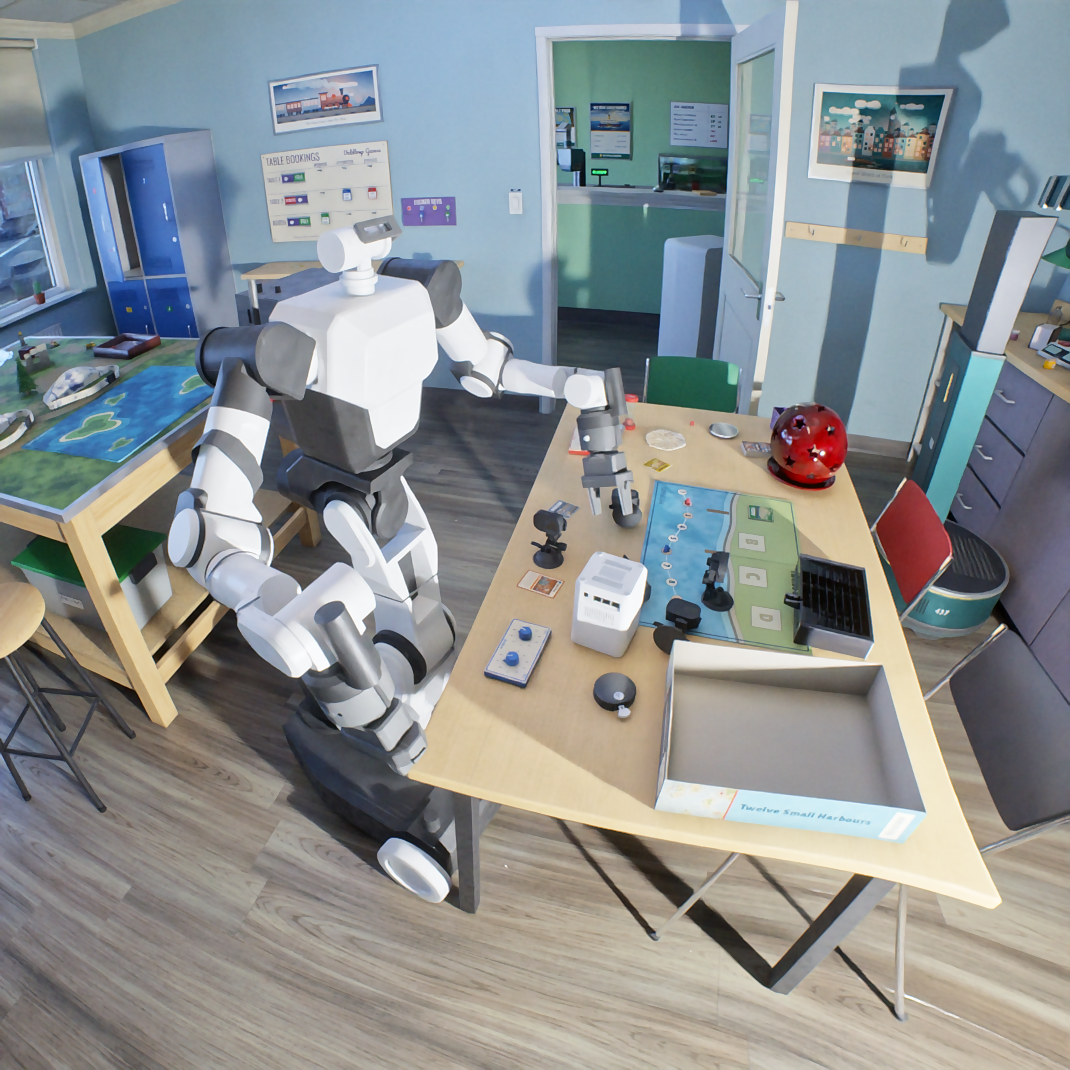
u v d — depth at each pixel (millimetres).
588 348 4671
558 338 4905
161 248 3655
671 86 5568
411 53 2984
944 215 2368
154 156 3345
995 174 2210
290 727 1727
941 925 1156
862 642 1009
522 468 3217
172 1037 1116
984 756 929
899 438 2952
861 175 2440
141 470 1751
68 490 1529
